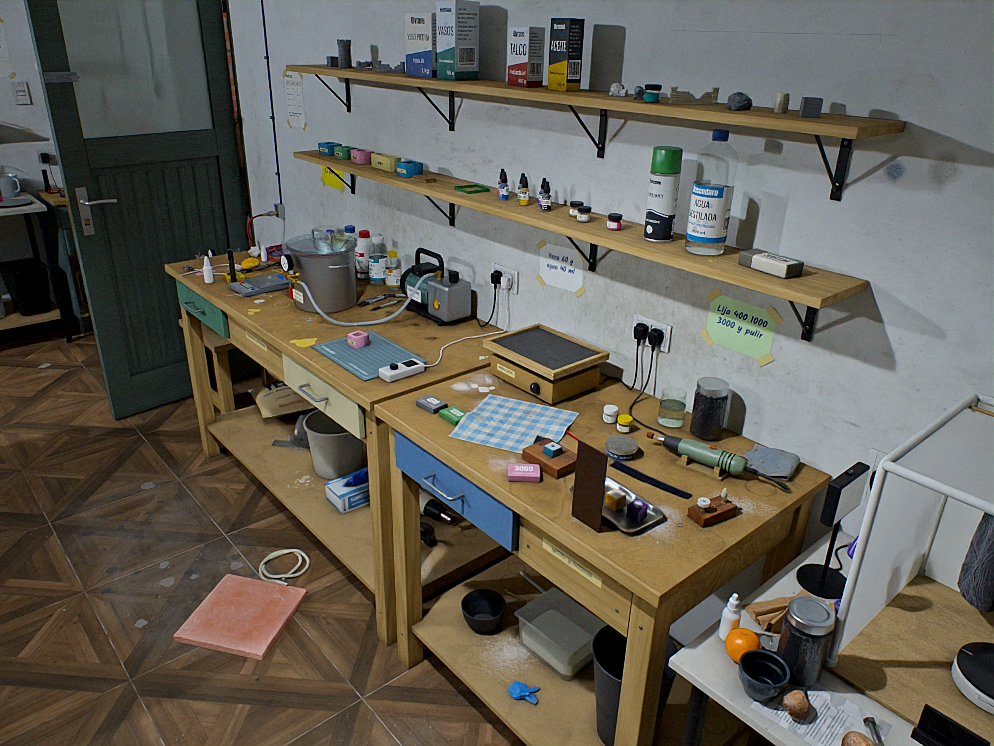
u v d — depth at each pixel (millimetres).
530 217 1891
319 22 2756
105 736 1978
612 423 1826
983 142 1266
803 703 1184
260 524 2828
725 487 1579
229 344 3244
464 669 2008
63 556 2634
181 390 3718
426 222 2561
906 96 1338
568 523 1452
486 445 1716
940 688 1244
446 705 2093
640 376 1992
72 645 2262
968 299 1344
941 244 1355
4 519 2820
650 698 1434
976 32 1235
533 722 1859
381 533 2110
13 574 2543
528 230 2181
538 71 1877
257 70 3231
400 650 2212
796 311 1521
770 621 1353
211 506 2925
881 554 1279
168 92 3269
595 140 1867
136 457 3240
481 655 2054
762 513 1497
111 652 2240
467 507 1686
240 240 3710
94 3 2965
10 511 2866
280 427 3185
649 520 1440
